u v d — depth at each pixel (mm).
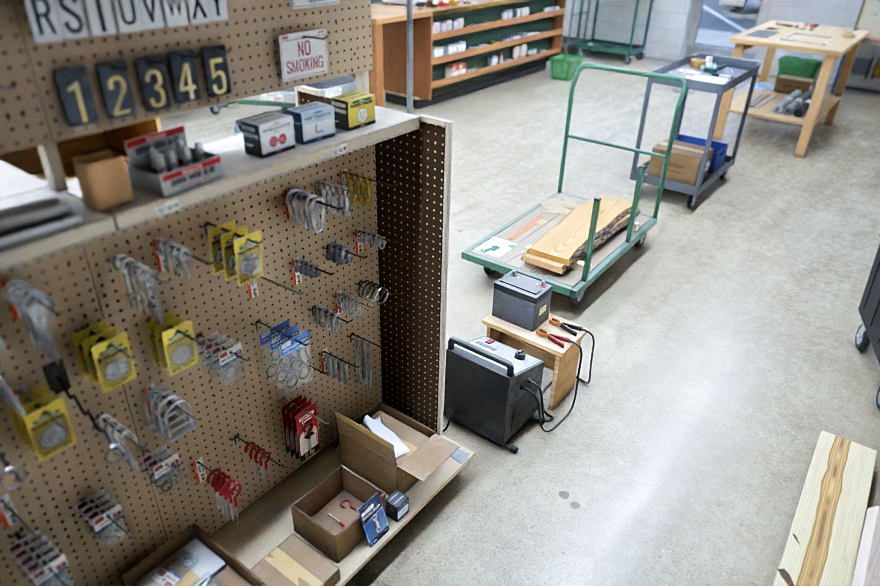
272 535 1944
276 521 1988
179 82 1361
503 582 1965
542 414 2474
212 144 1555
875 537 2002
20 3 1114
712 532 2143
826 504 2160
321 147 1552
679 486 2311
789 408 2693
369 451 2053
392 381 2380
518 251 3428
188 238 1538
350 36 1734
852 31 5902
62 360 1384
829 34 5716
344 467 2036
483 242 3514
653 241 4023
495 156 5315
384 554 2038
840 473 2282
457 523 2148
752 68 4418
